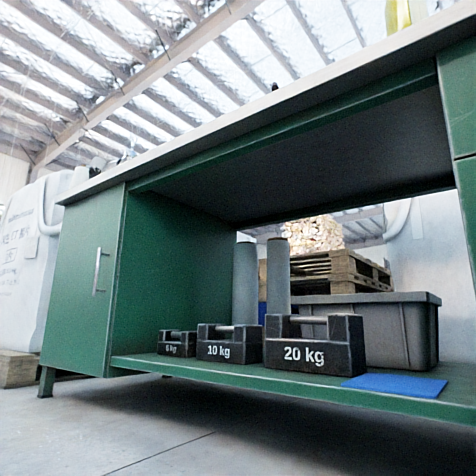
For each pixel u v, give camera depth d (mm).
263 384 696
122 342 1094
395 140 909
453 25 559
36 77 11028
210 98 12797
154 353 1159
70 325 1214
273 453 771
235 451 780
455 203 1585
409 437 897
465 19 548
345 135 890
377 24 9860
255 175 1145
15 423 968
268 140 849
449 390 588
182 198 1372
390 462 734
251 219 1622
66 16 9389
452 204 1589
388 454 778
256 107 803
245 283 1315
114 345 1070
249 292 1308
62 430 910
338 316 745
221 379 766
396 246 1730
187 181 1204
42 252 1761
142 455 749
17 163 15598
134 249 1186
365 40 10399
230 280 1610
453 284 1519
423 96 732
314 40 10145
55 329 1279
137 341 1141
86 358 1101
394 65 645
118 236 1143
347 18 9641
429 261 1602
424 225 1648
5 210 2300
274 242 1293
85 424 963
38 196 1878
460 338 1465
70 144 13948
